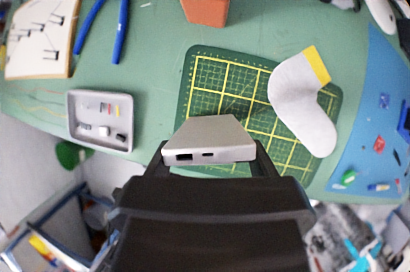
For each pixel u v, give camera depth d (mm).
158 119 263
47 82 270
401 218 749
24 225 652
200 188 72
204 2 134
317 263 1073
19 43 231
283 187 66
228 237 52
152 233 56
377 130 199
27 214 701
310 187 265
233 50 209
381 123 192
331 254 582
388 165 213
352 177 232
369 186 234
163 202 66
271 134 241
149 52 228
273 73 209
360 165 230
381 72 160
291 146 242
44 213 885
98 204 1251
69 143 960
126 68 241
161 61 231
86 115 277
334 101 205
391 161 207
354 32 155
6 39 240
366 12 126
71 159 1106
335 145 231
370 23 131
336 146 231
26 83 280
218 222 58
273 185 68
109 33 223
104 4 204
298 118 222
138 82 247
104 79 252
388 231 903
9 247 423
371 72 169
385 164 214
